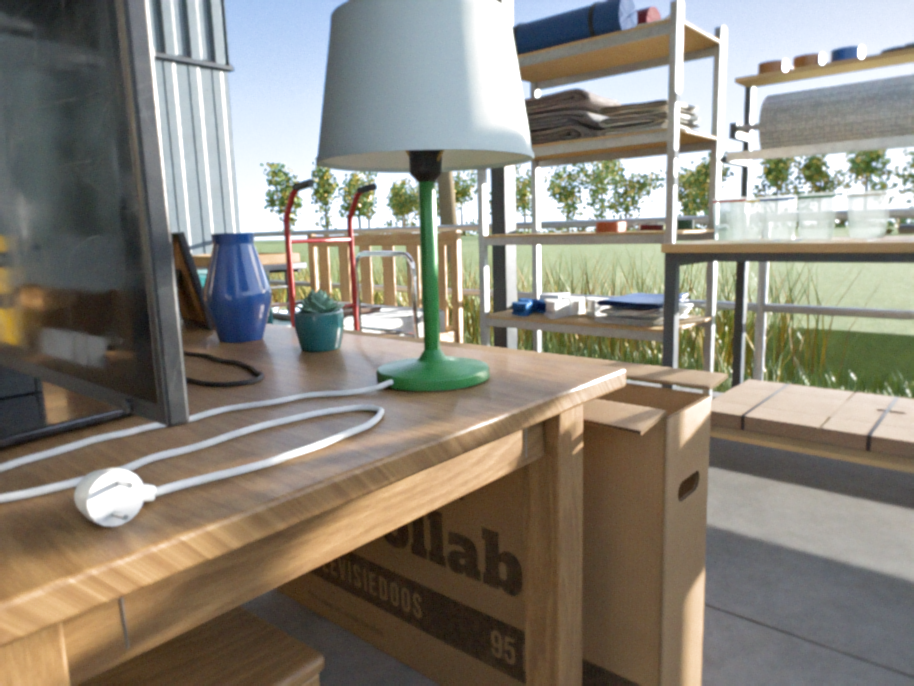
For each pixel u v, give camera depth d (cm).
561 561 90.3
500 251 366.8
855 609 160.5
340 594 156.7
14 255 63.2
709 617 158.9
